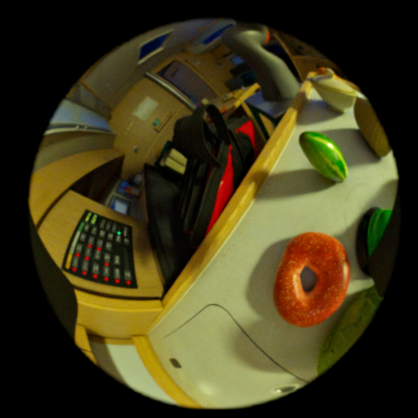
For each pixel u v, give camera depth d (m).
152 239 0.424
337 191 0.082
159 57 0.505
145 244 0.354
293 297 0.071
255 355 0.071
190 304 0.169
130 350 0.148
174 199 0.809
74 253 0.112
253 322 0.100
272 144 0.139
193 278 0.172
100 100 0.359
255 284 0.120
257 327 0.094
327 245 0.067
